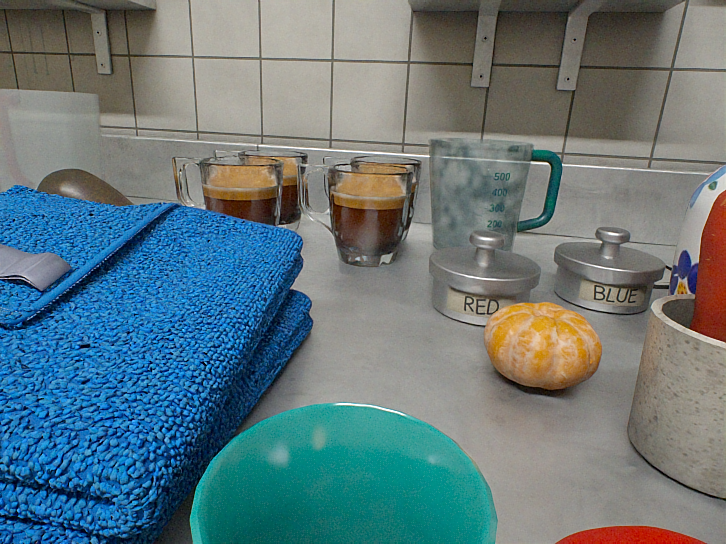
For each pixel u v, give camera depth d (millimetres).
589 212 586
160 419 141
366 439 140
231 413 200
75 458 123
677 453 192
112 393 147
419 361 283
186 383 157
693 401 183
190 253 262
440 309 349
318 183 651
